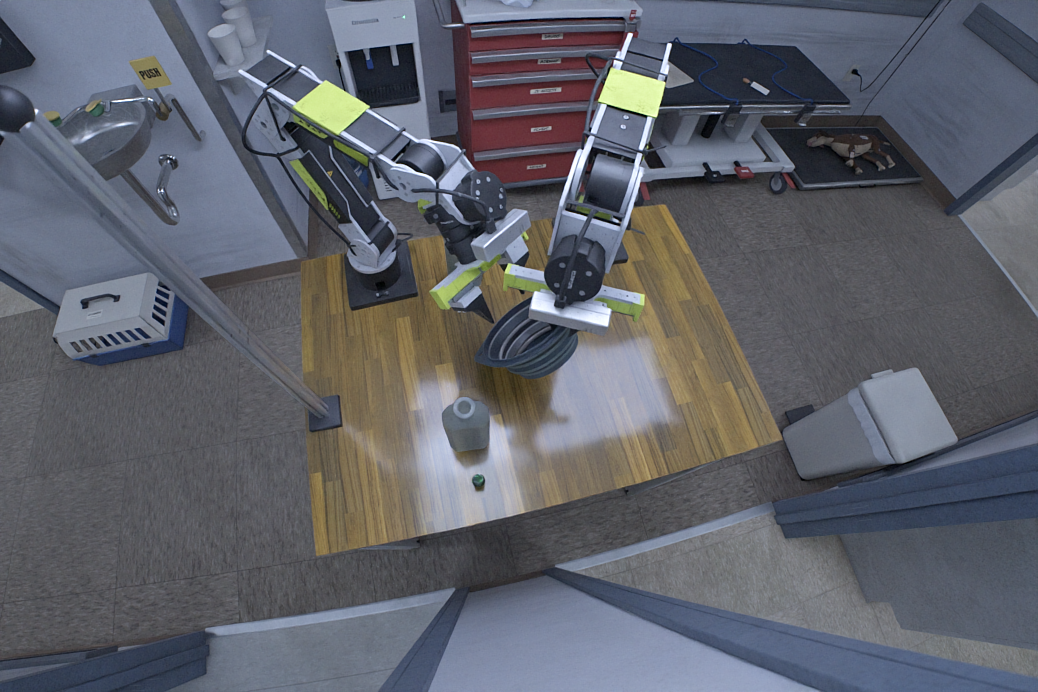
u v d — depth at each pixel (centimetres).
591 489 71.5
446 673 44.0
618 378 80.5
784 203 226.2
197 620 130.9
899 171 239.8
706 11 181.8
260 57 113.2
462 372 80.1
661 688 27.5
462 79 165.2
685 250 94.7
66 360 171.1
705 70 174.7
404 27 138.9
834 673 19.9
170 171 125.2
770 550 146.8
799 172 231.2
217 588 135.9
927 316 196.4
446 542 146.8
